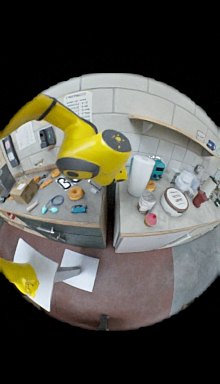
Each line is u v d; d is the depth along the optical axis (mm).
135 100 298
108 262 1015
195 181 522
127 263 1006
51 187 576
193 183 550
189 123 313
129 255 1077
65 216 437
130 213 460
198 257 868
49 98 51
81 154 154
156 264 962
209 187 461
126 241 503
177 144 514
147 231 398
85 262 987
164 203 457
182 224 411
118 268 963
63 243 1051
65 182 594
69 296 621
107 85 200
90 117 416
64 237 712
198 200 450
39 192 545
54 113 98
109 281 843
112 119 438
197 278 593
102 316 417
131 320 358
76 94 238
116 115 411
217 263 548
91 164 173
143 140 545
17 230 1102
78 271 828
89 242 770
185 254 977
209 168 572
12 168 621
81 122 160
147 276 863
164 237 485
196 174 698
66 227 478
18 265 161
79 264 960
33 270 226
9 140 298
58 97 218
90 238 638
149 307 503
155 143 549
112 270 945
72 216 439
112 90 240
